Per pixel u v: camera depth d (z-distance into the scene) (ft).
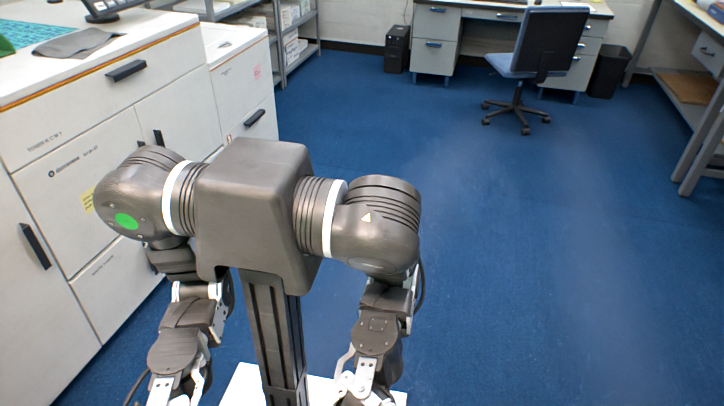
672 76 12.111
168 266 2.085
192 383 2.018
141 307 6.201
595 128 11.184
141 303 6.258
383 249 1.571
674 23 12.644
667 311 6.410
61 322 4.744
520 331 6.045
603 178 9.277
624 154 10.135
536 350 5.807
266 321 2.123
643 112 12.053
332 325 6.036
